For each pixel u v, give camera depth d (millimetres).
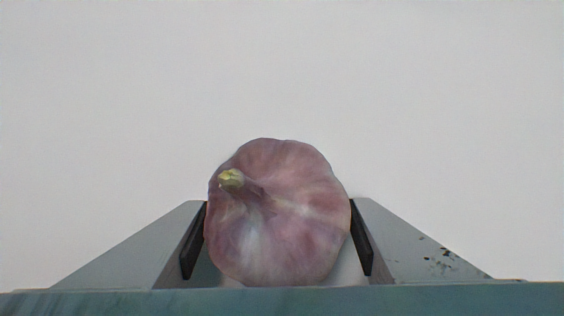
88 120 140
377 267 87
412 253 83
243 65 155
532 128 154
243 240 91
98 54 151
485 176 144
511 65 166
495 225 137
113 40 155
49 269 120
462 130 151
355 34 165
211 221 100
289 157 100
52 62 148
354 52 162
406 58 163
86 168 133
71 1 160
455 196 140
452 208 138
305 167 99
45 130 138
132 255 83
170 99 146
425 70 161
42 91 143
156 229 97
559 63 168
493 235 136
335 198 98
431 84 158
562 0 183
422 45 166
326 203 95
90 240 124
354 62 160
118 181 133
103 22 158
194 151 139
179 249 90
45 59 149
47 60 149
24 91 143
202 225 107
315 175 100
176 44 156
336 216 97
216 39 159
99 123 140
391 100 154
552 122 156
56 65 148
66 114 141
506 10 178
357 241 103
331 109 150
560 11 180
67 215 127
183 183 134
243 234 91
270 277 93
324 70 157
